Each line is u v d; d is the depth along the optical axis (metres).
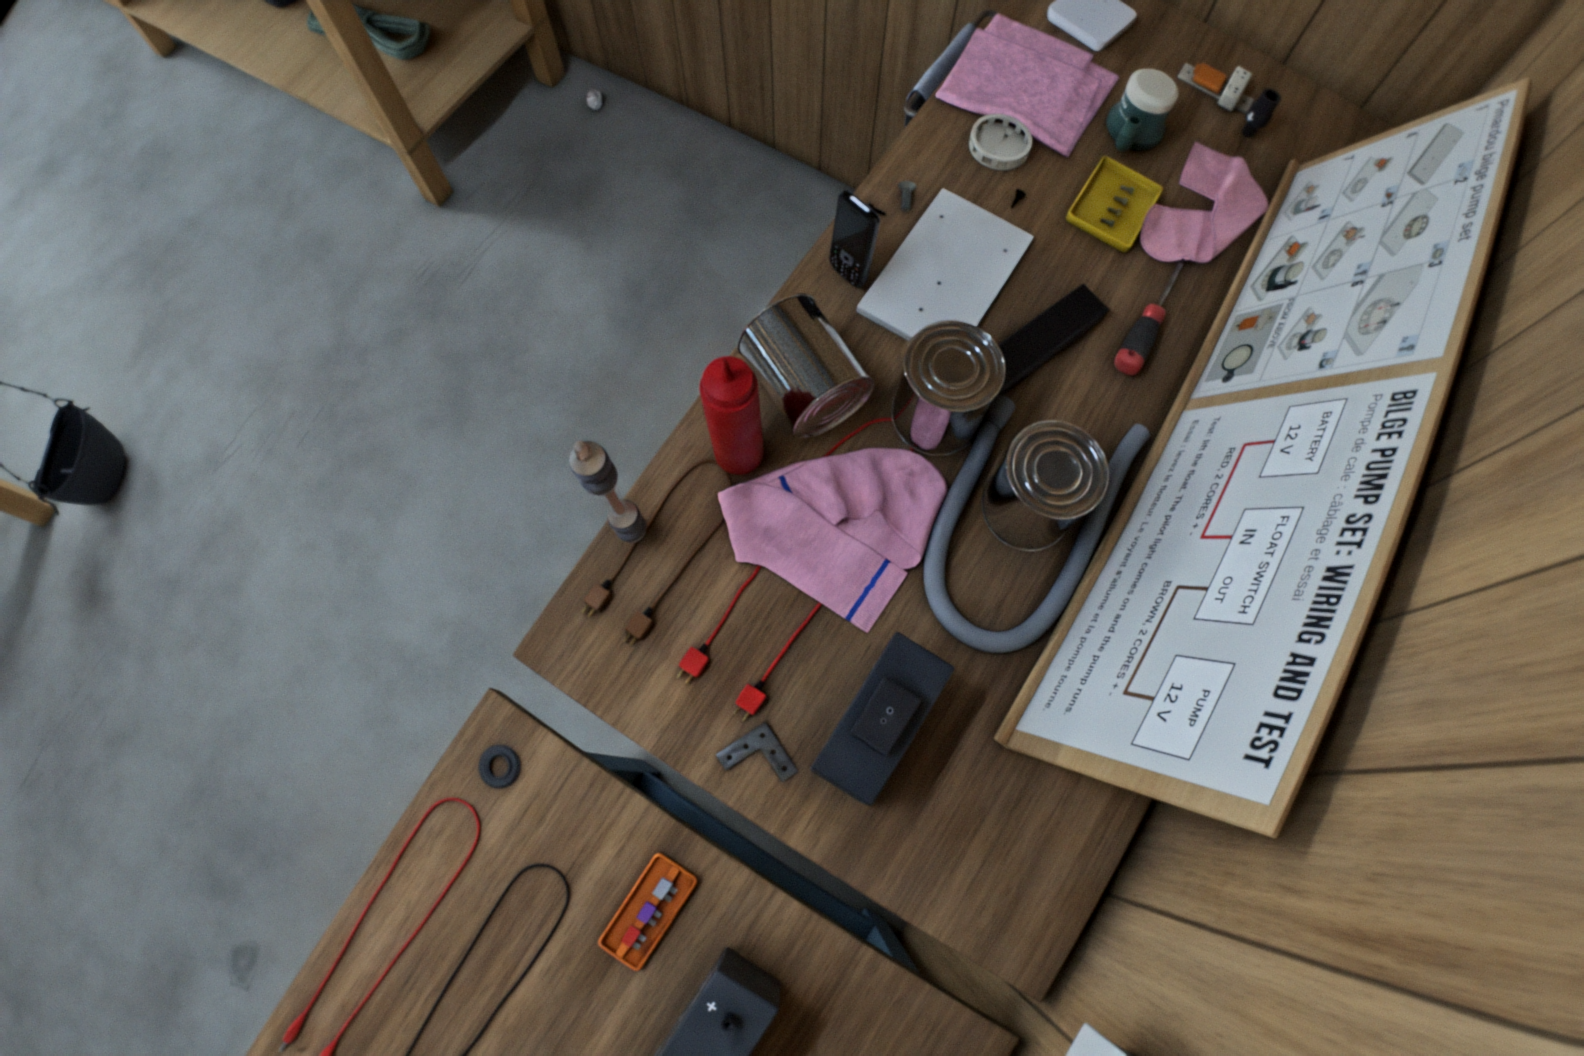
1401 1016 0.374
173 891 1.593
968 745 0.843
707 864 0.810
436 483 1.852
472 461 1.867
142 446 1.881
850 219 0.891
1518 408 0.571
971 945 0.789
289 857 1.621
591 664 0.865
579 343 1.949
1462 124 0.804
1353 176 0.921
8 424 1.902
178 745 1.681
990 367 0.829
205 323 1.977
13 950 1.540
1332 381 0.760
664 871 0.805
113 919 1.571
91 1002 1.518
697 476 0.922
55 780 1.651
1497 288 0.696
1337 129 1.076
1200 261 0.998
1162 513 0.854
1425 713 0.502
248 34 1.988
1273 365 0.847
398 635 1.756
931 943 1.347
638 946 0.776
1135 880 0.785
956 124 1.061
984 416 0.922
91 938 1.557
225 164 2.124
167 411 1.907
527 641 0.871
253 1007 1.532
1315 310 0.841
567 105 2.157
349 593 1.781
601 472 0.686
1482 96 0.801
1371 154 0.915
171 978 1.541
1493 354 0.648
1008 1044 0.762
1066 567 0.877
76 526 1.822
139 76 2.241
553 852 0.812
